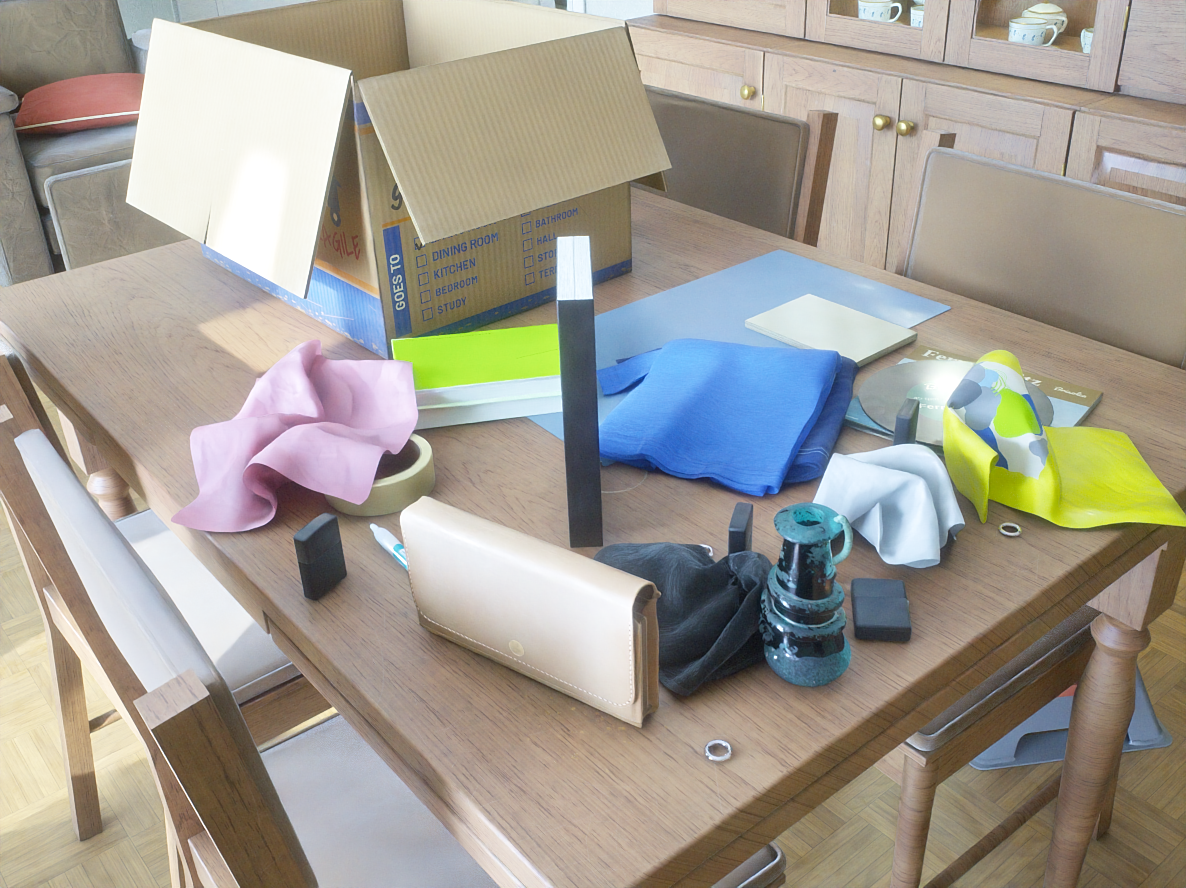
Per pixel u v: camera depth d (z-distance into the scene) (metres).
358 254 1.198
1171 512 0.919
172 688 0.597
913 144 2.512
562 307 0.822
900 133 2.490
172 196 1.341
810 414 1.025
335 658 0.819
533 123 1.198
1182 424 1.059
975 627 0.823
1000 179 1.351
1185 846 1.569
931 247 1.447
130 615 0.685
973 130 2.394
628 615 0.697
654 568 0.845
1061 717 1.717
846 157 2.668
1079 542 0.907
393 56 1.606
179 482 1.034
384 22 1.579
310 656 0.848
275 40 1.486
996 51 2.439
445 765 0.726
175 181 1.336
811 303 1.300
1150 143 2.112
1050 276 1.332
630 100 1.274
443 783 0.720
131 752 1.796
